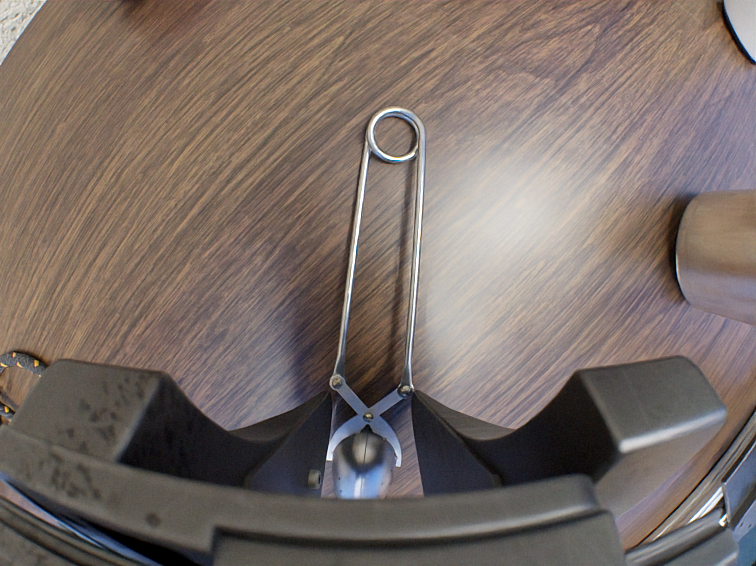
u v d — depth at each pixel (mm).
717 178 135
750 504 142
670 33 122
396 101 128
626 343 146
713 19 119
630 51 125
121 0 113
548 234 137
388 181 132
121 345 138
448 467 77
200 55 121
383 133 130
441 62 126
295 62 124
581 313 143
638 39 123
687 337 148
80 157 125
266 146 129
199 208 131
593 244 139
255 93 125
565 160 133
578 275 140
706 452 165
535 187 134
